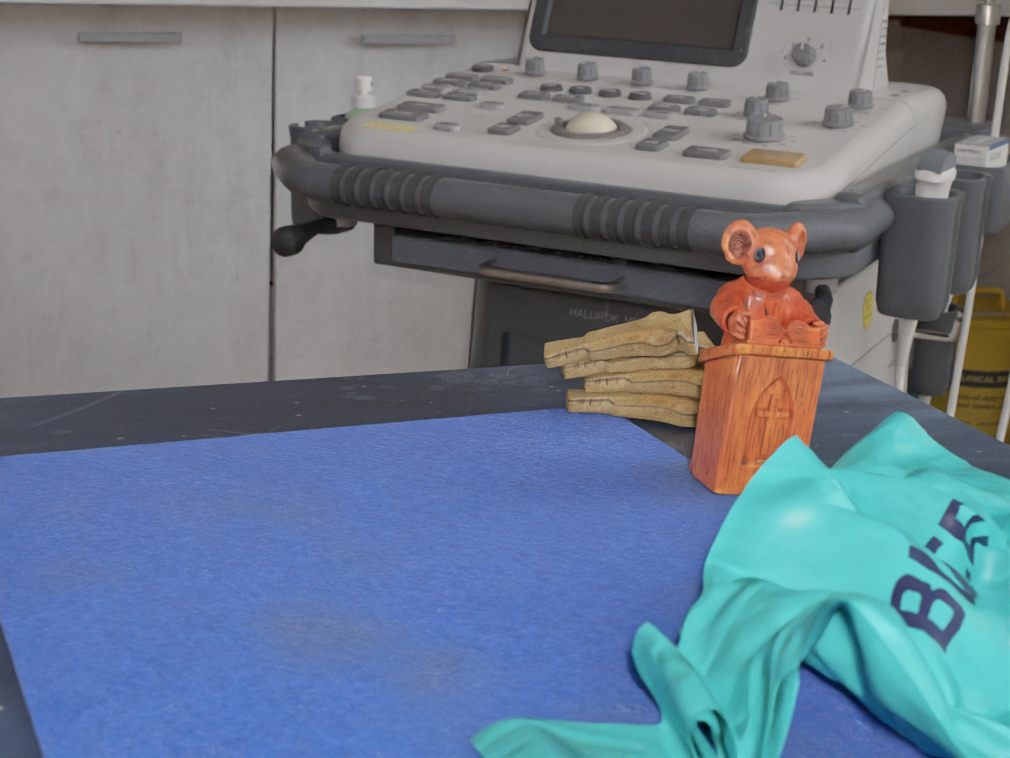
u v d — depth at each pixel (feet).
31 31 7.589
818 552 1.598
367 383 2.515
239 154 8.063
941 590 1.531
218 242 8.143
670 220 4.133
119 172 7.892
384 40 8.030
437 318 8.635
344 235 8.338
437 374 2.575
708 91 5.187
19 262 7.846
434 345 8.670
